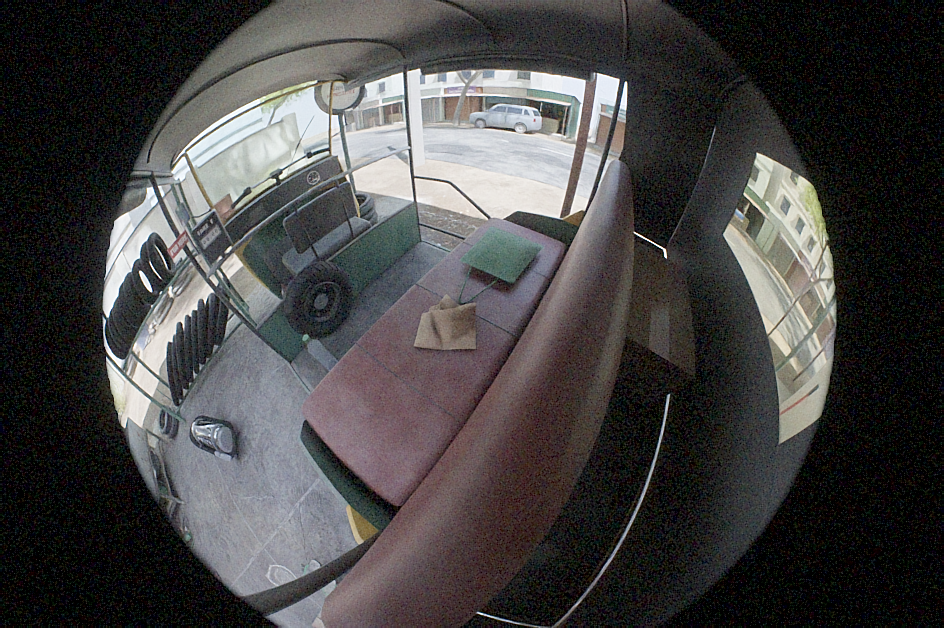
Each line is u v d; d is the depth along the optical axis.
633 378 0.353
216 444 0.608
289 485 0.779
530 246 0.882
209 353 1.001
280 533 0.541
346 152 1.840
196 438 0.560
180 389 0.675
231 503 0.513
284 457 0.884
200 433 0.584
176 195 0.390
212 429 0.645
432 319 0.697
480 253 0.857
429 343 0.664
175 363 0.662
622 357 0.340
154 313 1.130
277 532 0.537
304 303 0.897
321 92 1.114
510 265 0.821
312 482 0.832
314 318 1.019
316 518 0.693
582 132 0.835
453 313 0.661
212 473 0.582
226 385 1.082
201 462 0.582
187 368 0.759
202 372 0.987
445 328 0.679
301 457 0.913
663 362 0.285
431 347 0.668
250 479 0.707
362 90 1.415
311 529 0.636
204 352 0.938
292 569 0.383
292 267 0.958
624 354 0.333
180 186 0.465
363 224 1.156
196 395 0.927
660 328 0.315
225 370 1.161
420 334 0.681
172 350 0.662
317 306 1.009
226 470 0.664
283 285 1.310
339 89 1.233
